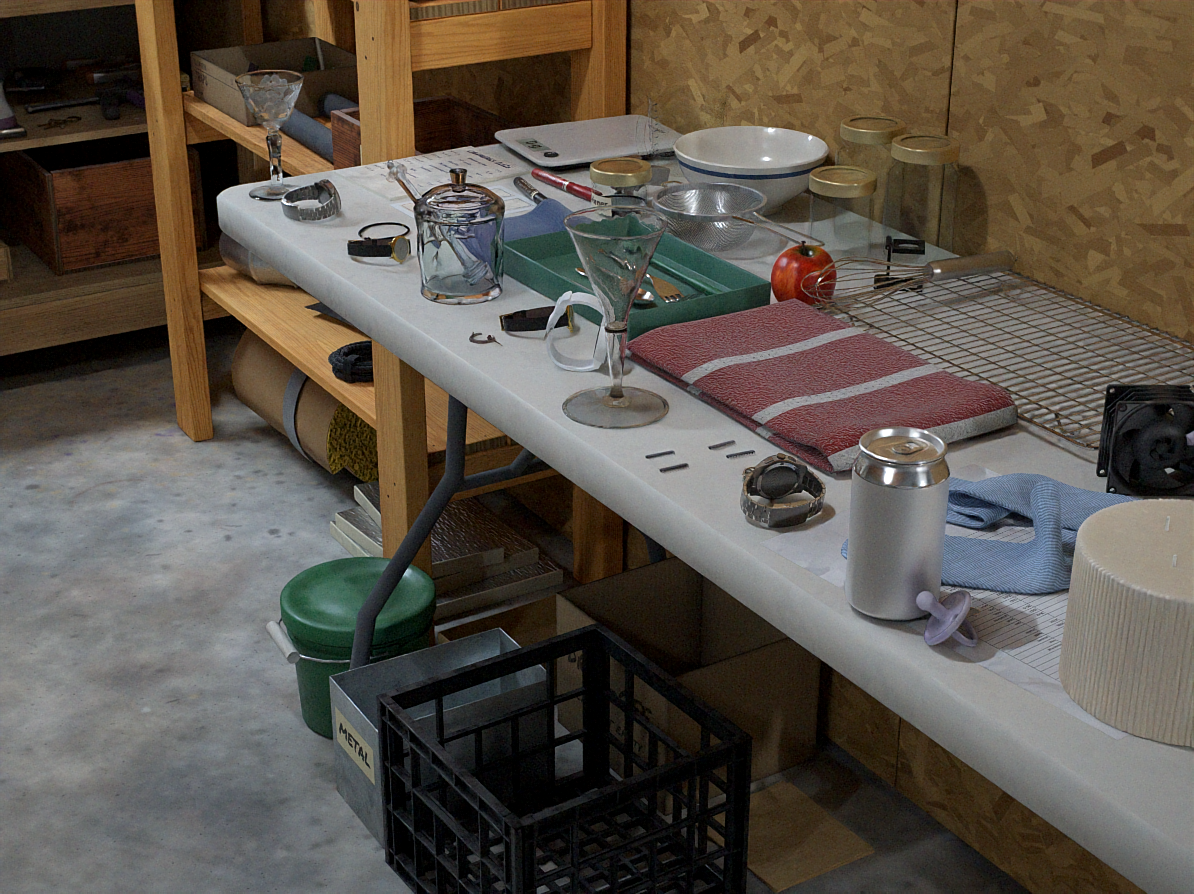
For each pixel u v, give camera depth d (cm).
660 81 248.7
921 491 125.4
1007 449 156.8
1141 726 116.8
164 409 351.6
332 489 320.1
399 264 200.1
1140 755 115.3
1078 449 156.8
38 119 349.8
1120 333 181.5
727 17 232.6
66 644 272.7
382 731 217.0
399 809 220.6
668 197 207.5
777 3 223.3
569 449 159.7
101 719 254.5
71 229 353.4
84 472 326.2
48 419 347.2
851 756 246.5
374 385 259.4
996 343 179.0
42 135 339.4
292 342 300.5
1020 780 117.4
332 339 301.7
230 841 229.6
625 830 229.8
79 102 357.2
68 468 327.7
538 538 303.5
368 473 312.5
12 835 230.6
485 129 272.0
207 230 381.1
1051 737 117.2
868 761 241.5
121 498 316.9
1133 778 113.1
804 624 134.5
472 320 184.6
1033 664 125.1
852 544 129.6
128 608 282.4
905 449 127.6
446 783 225.4
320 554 298.4
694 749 232.8
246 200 221.2
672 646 260.4
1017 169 194.5
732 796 210.0
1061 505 145.5
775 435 157.8
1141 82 177.7
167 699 259.1
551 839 229.2
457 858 207.3
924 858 226.6
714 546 142.8
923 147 195.5
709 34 236.7
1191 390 164.1
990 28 193.4
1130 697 116.6
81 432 341.9
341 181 228.4
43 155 390.3
